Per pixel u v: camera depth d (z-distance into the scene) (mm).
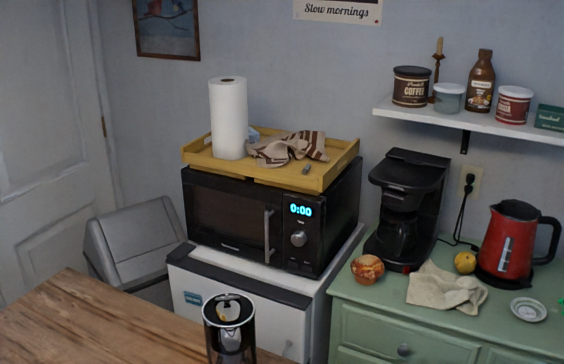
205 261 1467
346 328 1321
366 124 1560
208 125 1878
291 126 1700
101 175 2176
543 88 1255
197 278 1418
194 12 1686
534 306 1180
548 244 1415
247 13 1604
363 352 1339
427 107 1311
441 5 1302
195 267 1423
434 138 1468
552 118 1129
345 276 1342
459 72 1353
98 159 2139
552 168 1325
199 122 1894
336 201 1342
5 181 1726
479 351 1152
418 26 1357
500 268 1259
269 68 1649
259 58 1652
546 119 1138
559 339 1079
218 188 1377
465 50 1320
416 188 1226
